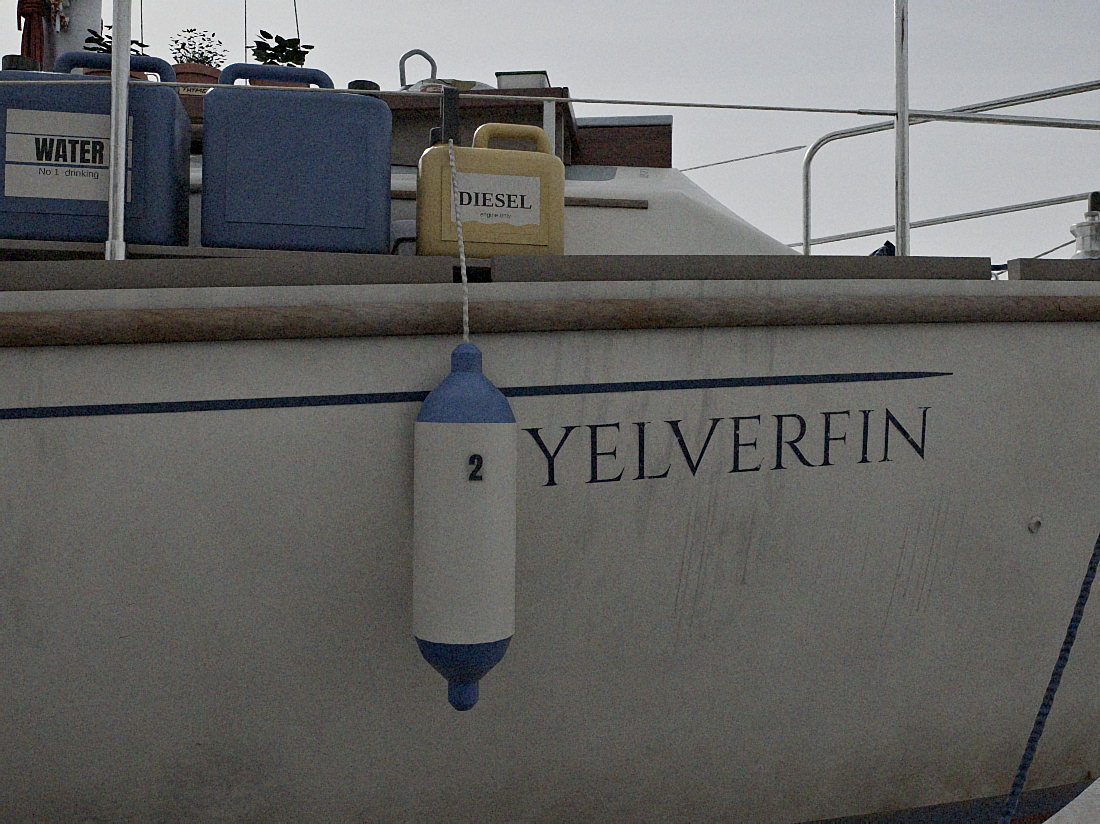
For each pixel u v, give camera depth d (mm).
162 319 1338
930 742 1974
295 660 1488
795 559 1703
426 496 1348
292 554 1440
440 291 1452
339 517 1446
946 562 1821
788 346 1620
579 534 1559
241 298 1382
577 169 1994
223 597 1431
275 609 1455
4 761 1442
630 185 1879
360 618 1494
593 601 1600
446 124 1538
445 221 1561
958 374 1741
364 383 1427
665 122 2109
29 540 1354
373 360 1428
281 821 1602
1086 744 2150
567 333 1504
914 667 1877
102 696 1437
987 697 1977
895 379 1695
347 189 1523
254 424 1394
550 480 1524
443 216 1561
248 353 1384
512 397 1488
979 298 1724
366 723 1560
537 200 1592
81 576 1379
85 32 2524
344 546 1458
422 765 1624
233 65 1572
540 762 1690
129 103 1468
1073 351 1836
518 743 1659
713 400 1587
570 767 1715
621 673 1664
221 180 1489
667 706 1721
